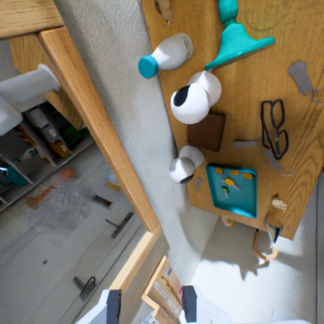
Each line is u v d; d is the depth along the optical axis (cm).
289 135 36.4
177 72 40.7
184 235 79.6
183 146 55.2
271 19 27.3
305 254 97.5
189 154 50.3
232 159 48.2
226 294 92.7
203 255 109.5
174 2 32.5
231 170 50.2
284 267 95.3
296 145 36.9
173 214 66.8
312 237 102.7
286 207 48.8
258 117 37.4
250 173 47.7
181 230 75.8
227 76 35.5
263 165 44.2
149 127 46.5
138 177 46.4
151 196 52.8
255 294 90.0
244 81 34.5
